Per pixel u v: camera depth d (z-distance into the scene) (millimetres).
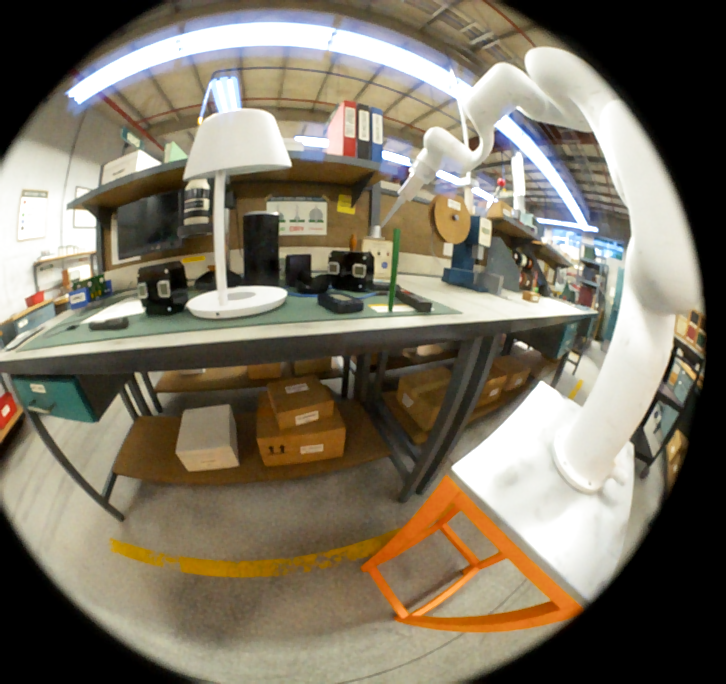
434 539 560
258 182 773
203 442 687
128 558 246
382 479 899
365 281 486
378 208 953
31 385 136
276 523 662
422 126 2585
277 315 322
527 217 1664
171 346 218
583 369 1665
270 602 317
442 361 2053
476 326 353
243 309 299
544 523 79
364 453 861
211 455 678
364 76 1457
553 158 1307
